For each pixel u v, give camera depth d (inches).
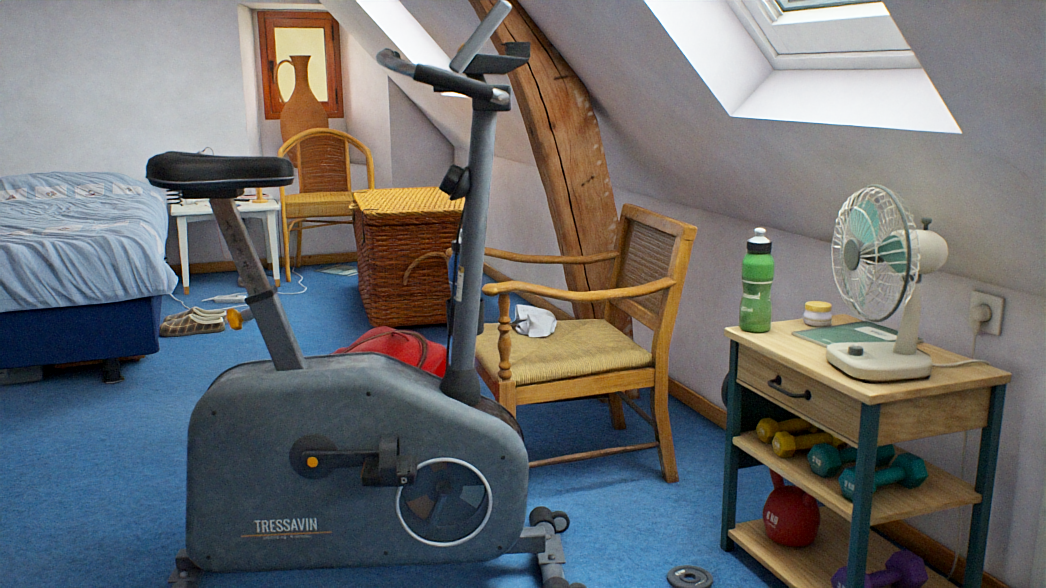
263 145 227.60
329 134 214.80
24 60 190.58
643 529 91.60
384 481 71.08
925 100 67.91
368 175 207.15
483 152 73.64
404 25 180.97
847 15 74.39
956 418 70.01
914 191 73.29
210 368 143.06
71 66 193.78
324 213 200.78
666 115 101.16
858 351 69.76
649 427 117.86
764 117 83.49
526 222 181.06
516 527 79.14
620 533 90.84
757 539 84.73
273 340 76.15
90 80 195.59
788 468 77.53
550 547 83.77
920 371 67.91
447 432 76.41
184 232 188.51
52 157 196.36
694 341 122.84
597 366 96.45
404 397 75.48
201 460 75.30
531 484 101.82
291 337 76.43
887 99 71.54
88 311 131.47
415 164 223.88
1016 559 75.91
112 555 87.47
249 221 213.38
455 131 208.16
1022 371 73.68
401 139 221.34
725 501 86.23
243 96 206.85
